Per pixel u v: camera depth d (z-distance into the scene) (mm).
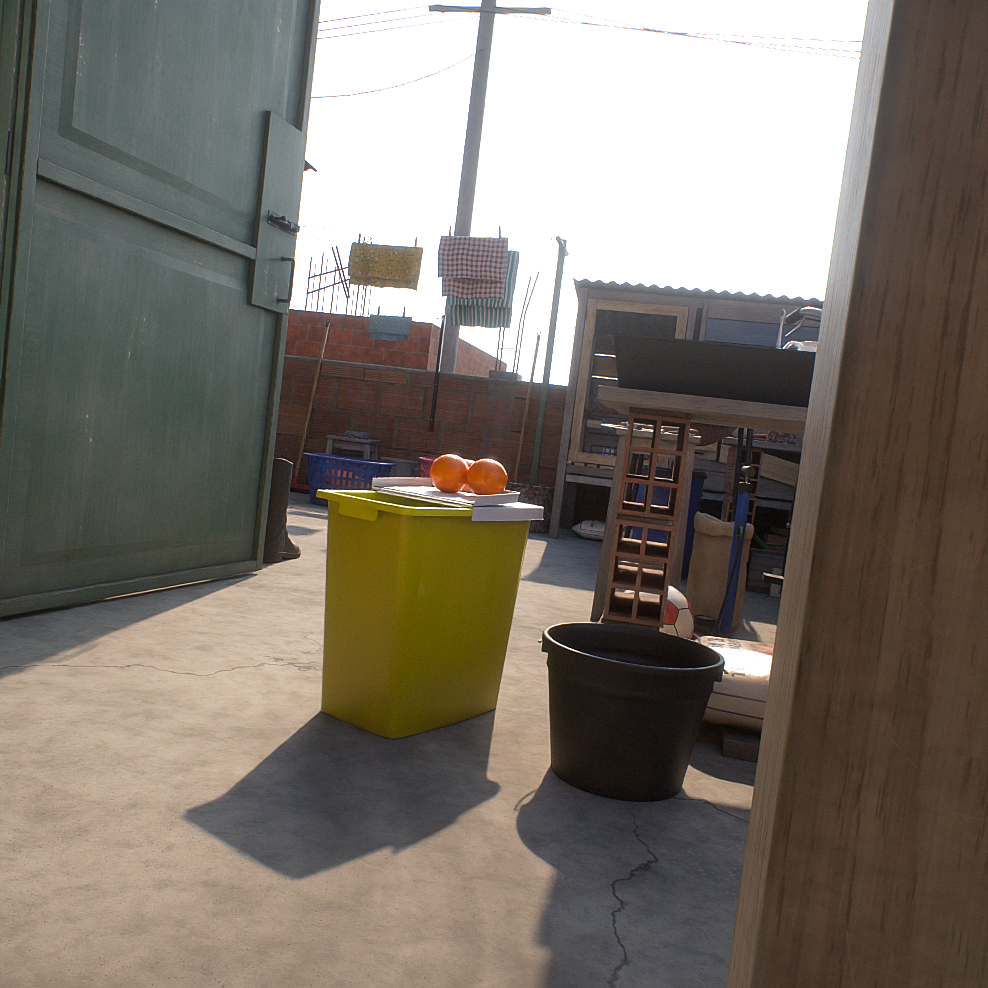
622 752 1382
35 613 2095
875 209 212
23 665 1706
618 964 954
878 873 217
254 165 2632
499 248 5191
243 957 887
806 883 220
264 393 2848
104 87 2069
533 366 5897
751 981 227
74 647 1862
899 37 209
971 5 206
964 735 212
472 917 1011
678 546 2769
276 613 2393
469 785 1386
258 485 2886
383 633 1531
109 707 1536
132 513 2344
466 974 904
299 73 2795
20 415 1979
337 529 1582
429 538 1531
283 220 2700
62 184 1981
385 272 5699
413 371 6066
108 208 2137
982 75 206
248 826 1164
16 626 1968
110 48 2071
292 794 1277
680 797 1442
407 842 1173
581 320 5030
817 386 251
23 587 2051
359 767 1403
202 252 2476
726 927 1056
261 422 2854
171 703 1593
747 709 1663
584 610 2983
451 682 1636
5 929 888
